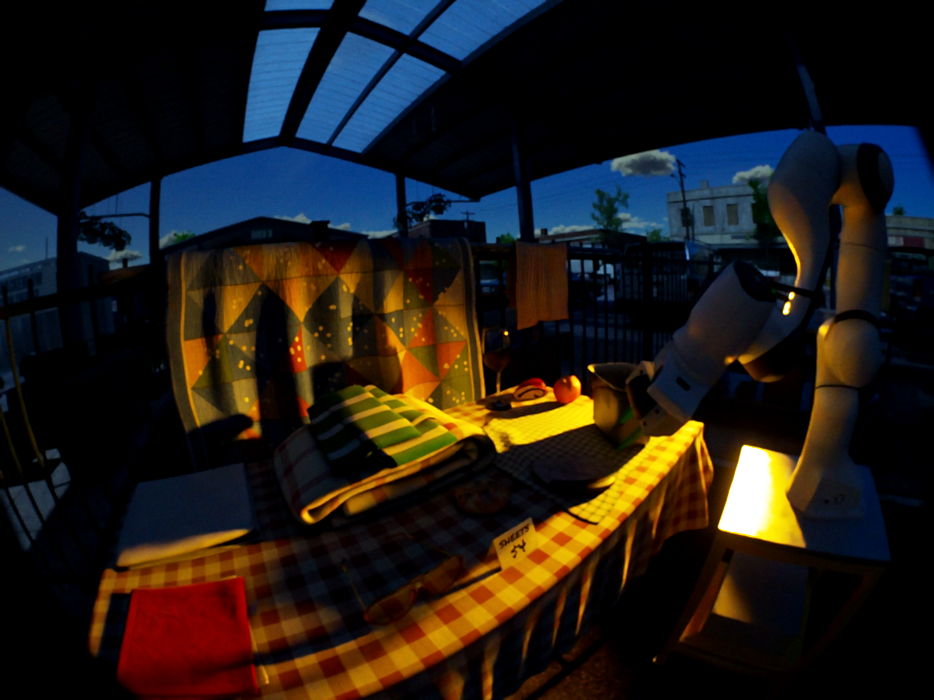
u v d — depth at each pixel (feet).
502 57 15.924
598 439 2.351
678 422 1.310
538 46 14.464
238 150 23.306
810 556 0.998
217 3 7.621
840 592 1.447
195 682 0.464
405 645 0.861
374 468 1.683
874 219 0.906
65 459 1.605
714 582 2.133
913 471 2.077
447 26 13.604
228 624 0.782
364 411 2.121
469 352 3.713
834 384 1.332
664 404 1.152
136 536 1.044
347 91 19.798
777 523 1.334
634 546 1.652
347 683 0.669
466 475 2.010
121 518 1.194
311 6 10.795
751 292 0.932
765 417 6.300
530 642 1.107
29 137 5.429
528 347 6.340
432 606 1.057
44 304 1.490
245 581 1.062
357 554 1.354
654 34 11.324
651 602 2.719
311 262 2.646
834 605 1.355
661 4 9.216
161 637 0.580
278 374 2.532
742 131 15.550
